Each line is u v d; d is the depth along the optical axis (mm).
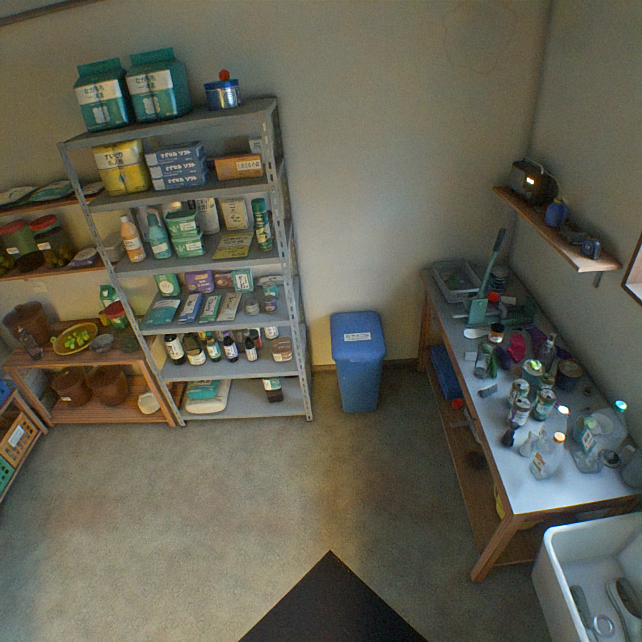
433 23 1512
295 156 1870
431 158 1880
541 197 1651
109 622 1519
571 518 1550
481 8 1469
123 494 2058
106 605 1579
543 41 1537
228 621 1526
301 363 2104
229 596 1613
